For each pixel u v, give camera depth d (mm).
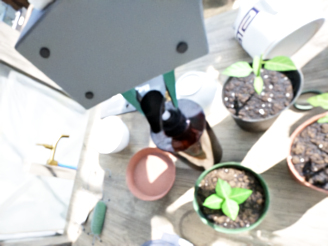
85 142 566
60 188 1132
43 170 641
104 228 442
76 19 71
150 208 360
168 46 82
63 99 966
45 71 98
